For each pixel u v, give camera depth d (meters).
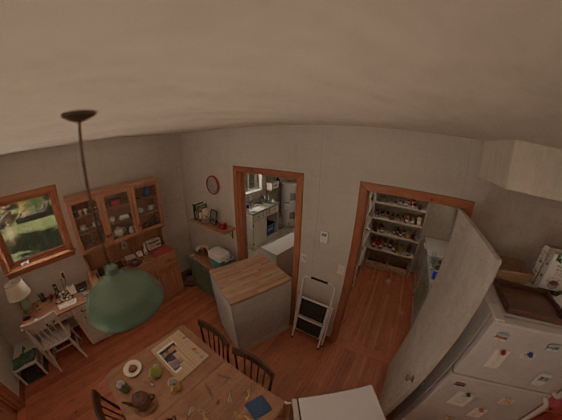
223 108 0.813
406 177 1.404
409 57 0.219
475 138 0.962
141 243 2.703
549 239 0.778
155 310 0.667
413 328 1.514
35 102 0.247
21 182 1.234
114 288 0.599
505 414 0.525
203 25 0.172
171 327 2.339
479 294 0.624
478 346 0.653
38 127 0.469
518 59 0.120
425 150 1.269
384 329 2.358
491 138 0.785
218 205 2.775
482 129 0.615
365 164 1.568
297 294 2.364
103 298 0.559
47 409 0.802
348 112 0.851
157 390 1.003
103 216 1.957
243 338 2.054
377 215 3.576
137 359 1.207
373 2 0.123
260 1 0.137
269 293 2.083
